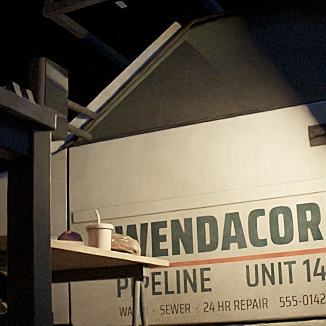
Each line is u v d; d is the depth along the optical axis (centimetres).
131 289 246.6
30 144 65.9
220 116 247.2
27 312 61.8
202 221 239.5
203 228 238.7
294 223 223.9
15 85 178.7
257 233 229.1
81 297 255.8
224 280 231.0
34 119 66.0
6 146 62.3
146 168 254.7
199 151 246.0
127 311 245.5
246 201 233.1
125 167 259.1
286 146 231.0
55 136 252.5
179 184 246.9
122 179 258.5
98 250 172.4
